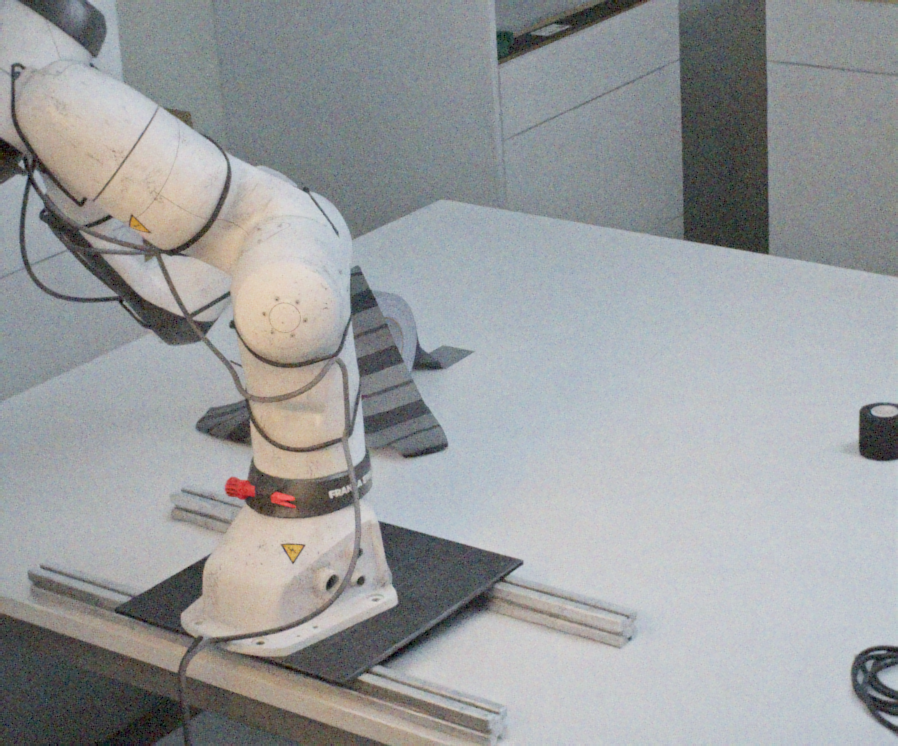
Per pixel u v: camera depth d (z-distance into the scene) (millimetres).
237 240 2297
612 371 3003
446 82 4222
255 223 2289
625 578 2473
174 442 2876
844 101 4552
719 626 2364
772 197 4717
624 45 4496
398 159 4346
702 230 5607
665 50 4622
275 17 4404
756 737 2165
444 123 4256
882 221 4590
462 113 4225
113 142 2199
